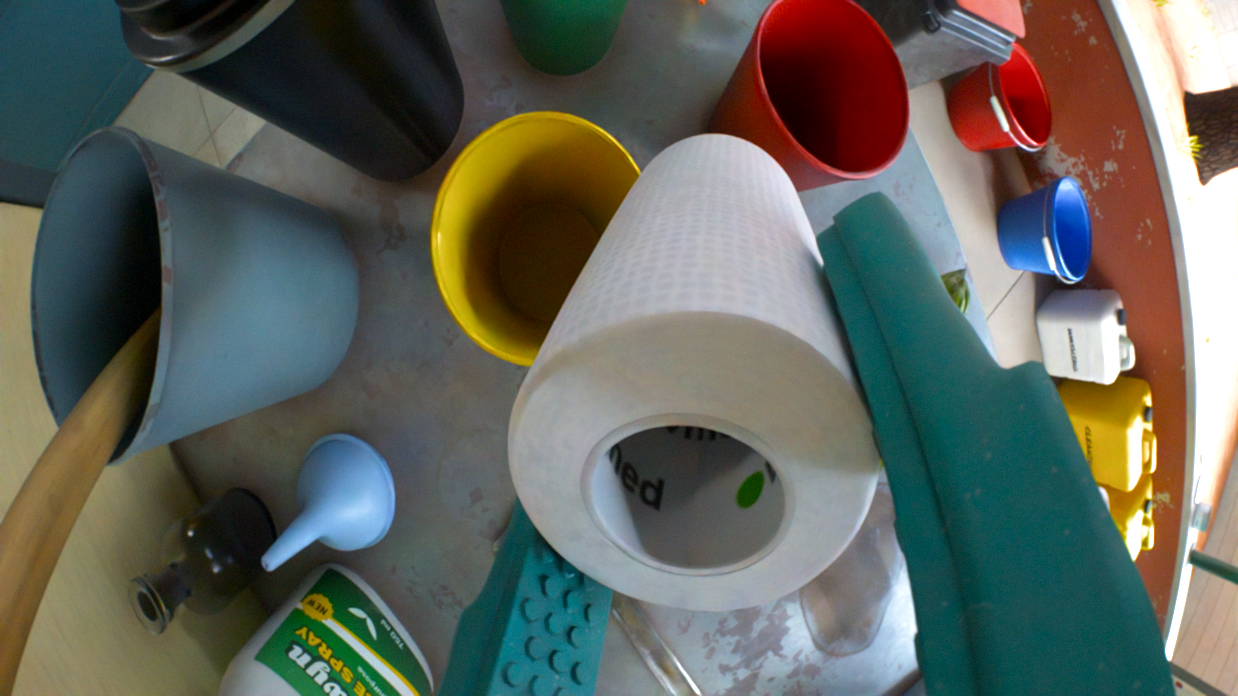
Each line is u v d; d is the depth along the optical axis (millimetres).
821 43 186
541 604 58
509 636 52
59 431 64
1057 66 836
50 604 84
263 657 143
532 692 50
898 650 290
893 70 165
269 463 230
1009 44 630
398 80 144
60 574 99
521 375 245
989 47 639
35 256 77
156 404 92
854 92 192
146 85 826
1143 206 736
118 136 88
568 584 63
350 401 235
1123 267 889
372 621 218
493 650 51
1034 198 987
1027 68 894
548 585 60
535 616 56
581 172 187
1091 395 1055
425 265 236
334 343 212
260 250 140
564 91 239
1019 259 1086
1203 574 1742
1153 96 577
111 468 163
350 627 200
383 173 209
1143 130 640
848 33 172
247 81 90
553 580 61
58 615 87
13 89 364
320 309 189
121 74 710
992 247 1153
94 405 79
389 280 234
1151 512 916
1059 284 1200
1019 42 921
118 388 91
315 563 237
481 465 245
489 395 244
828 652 280
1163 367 813
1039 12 796
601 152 159
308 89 110
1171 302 726
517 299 239
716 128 222
